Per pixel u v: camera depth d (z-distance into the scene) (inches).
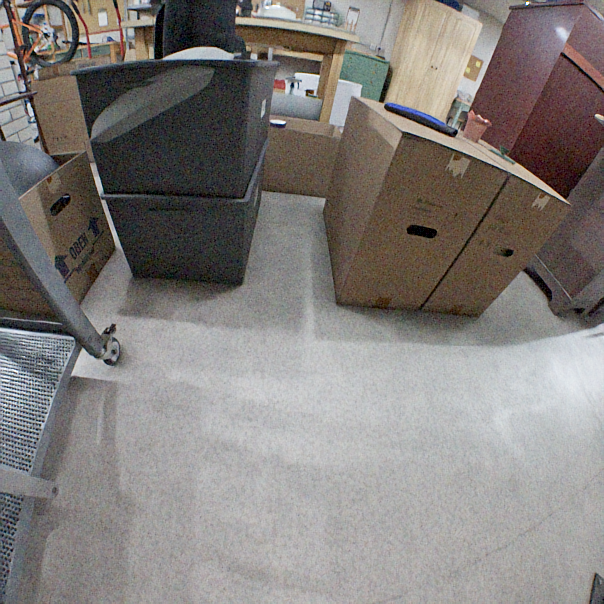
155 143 17.96
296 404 24.00
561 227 39.50
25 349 16.02
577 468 22.24
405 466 21.57
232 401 23.06
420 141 17.39
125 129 16.44
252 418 22.43
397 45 105.70
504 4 67.16
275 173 45.72
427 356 30.10
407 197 21.38
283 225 41.80
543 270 44.49
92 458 16.93
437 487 20.49
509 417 26.22
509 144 50.92
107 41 84.43
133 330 25.43
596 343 40.08
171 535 15.02
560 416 27.15
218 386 23.70
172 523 15.62
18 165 16.71
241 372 25.04
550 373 31.94
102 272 29.48
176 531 15.31
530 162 52.50
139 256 27.38
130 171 19.58
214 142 18.54
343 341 29.46
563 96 37.07
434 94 116.27
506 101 48.73
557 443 24.44
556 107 39.63
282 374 25.70
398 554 16.45
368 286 30.35
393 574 15.34
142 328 25.82
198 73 13.79
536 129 45.22
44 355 16.26
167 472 18.01
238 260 28.75
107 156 18.07
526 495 20.12
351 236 28.47
